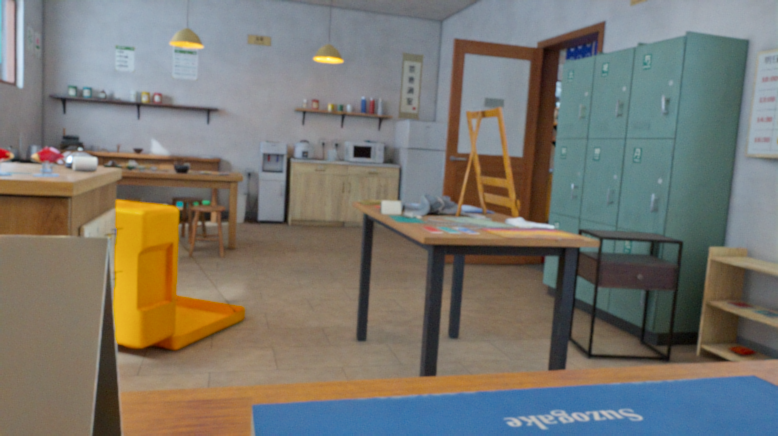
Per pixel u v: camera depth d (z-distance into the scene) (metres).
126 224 2.542
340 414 0.131
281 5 7.498
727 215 3.398
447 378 0.198
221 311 3.418
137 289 2.553
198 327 3.153
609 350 3.231
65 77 6.921
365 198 7.544
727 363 0.233
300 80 7.670
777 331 3.072
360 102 7.920
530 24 5.719
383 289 4.308
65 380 0.105
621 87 3.671
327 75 7.758
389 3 7.338
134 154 6.763
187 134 7.364
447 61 7.861
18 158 5.241
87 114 7.030
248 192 7.650
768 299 3.129
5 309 0.106
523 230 2.295
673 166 3.256
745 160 3.298
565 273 2.202
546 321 3.732
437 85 8.191
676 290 3.058
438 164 7.638
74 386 0.106
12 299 0.107
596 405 0.145
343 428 0.125
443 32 8.048
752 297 3.224
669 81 3.271
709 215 3.362
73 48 6.910
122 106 7.124
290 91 7.651
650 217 3.381
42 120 6.907
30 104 6.475
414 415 0.133
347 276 4.666
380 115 7.771
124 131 7.162
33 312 0.107
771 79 3.138
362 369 2.720
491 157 5.455
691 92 3.233
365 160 7.594
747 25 3.316
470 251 2.098
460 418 0.133
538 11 5.579
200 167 7.021
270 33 7.500
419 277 4.801
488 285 4.669
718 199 3.367
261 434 0.120
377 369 2.732
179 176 5.273
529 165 5.557
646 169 3.427
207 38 7.301
